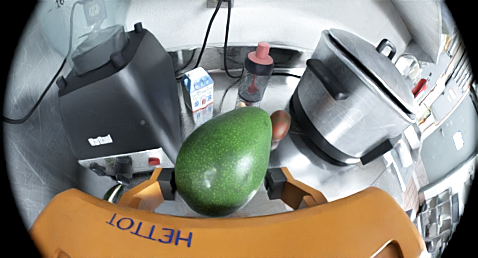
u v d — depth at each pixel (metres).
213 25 0.336
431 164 0.983
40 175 0.071
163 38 0.318
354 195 0.059
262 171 0.086
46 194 0.072
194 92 0.300
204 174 0.071
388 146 0.203
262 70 0.300
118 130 0.142
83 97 0.102
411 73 0.848
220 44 0.373
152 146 0.172
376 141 0.219
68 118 0.100
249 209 0.245
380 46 0.176
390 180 0.306
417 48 0.432
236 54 0.408
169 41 0.332
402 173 0.337
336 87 0.201
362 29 0.417
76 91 0.095
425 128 1.143
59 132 0.155
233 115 0.094
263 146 0.090
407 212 0.184
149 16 0.250
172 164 0.229
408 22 0.274
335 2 0.312
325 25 0.398
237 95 0.395
